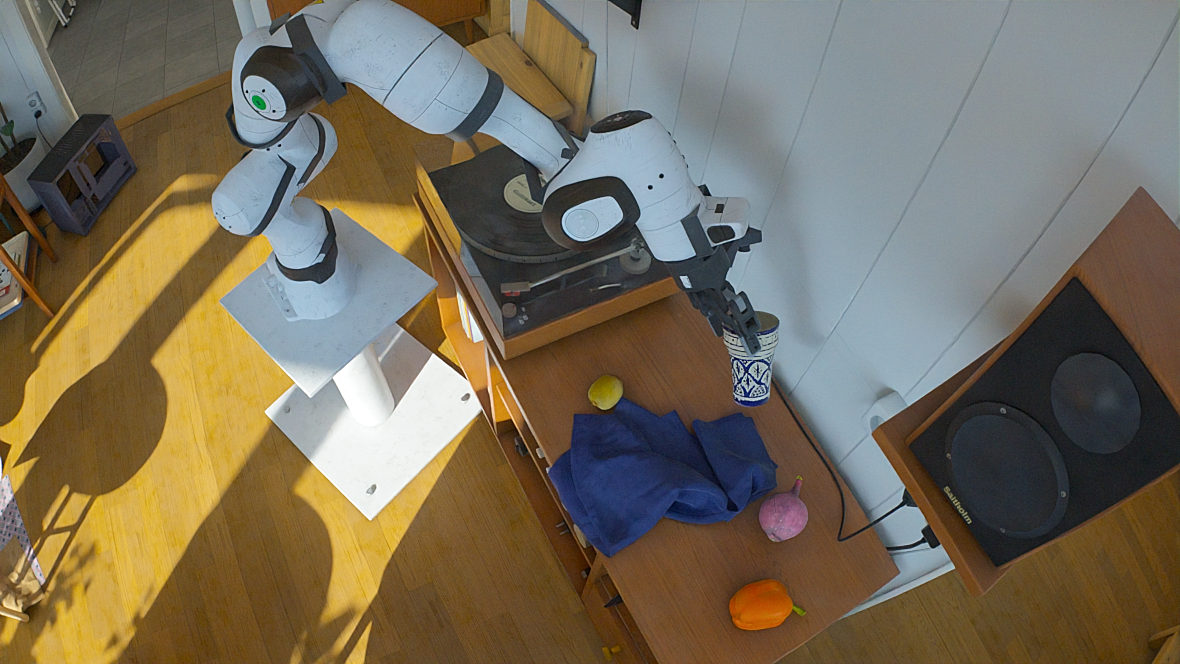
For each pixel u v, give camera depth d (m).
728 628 0.861
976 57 0.504
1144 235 0.293
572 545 1.390
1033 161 0.495
